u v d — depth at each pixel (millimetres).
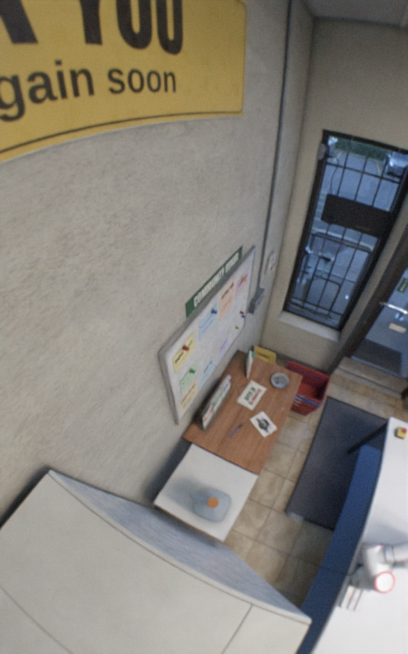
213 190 746
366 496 1680
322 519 1764
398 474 1325
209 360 1380
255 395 1721
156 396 978
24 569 335
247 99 669
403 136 1044
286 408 1650
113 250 502
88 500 462
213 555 718
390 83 876
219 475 1254
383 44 739
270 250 1723
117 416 768
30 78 205
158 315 765
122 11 226
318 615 1096
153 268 651
